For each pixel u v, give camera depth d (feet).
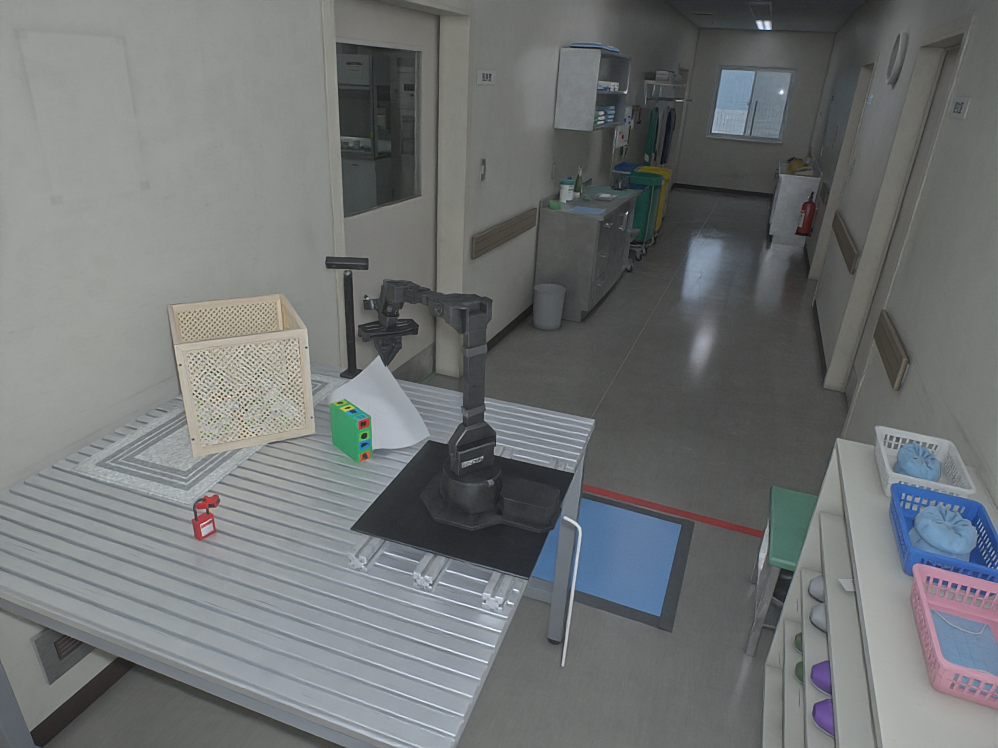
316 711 3.228
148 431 5.492
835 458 5.659
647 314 17.623
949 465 5.085
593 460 10.719
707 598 7.948
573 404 12.527
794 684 5.733
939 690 3.238
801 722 5.384
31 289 4.910
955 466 4.973
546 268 16.582
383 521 4.348
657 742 6.161
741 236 27.609
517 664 6.914
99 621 3.632
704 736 6.240
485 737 6.124
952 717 3.122
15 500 4.570
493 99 12.184
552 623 7.067
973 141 7.187
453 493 4.401
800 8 25.417
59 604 3.727
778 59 35.349
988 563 4.064
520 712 6.387
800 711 5.481
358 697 3.285
